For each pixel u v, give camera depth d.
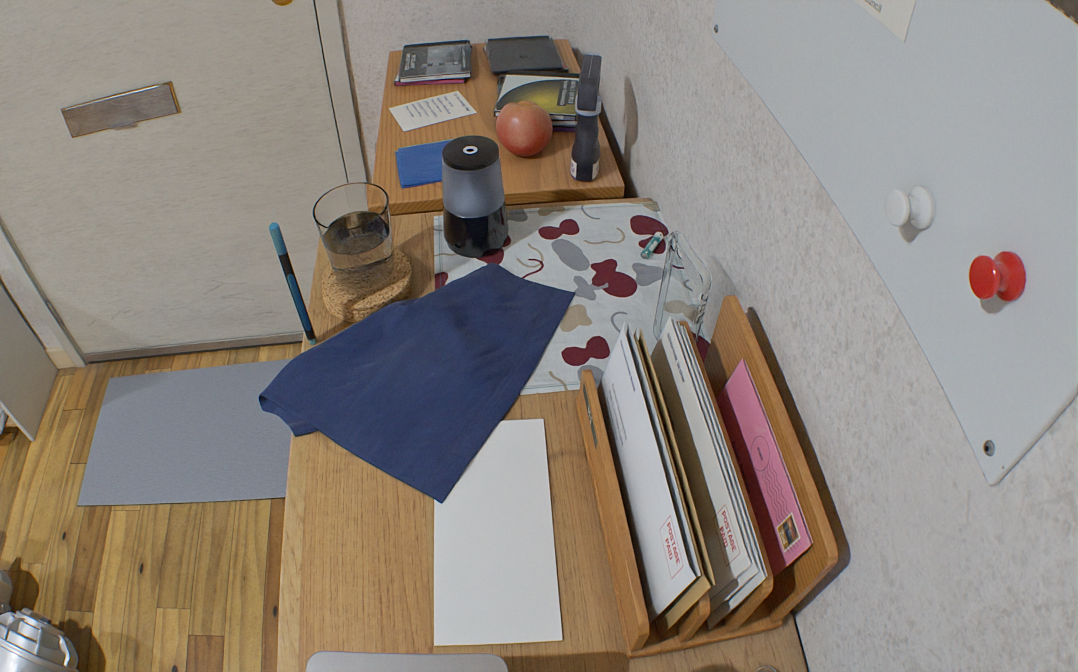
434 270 0.758
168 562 1.382
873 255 0.354
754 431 0.491
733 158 0.571
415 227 0.808
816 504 0.414
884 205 0.336
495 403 0.636
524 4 1.180
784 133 0.464
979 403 0.268
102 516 1.446
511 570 0.530
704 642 0.478
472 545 0.544
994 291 0.231
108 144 1.253
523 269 0.757
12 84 1.074
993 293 0.232
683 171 0.718
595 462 0.567
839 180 0.381
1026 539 0.240
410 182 0.895
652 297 0.729
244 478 1.534
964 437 0.291
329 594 0.514
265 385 1.718
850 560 0.413
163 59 1.136
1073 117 0.185
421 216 0.821
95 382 1.724
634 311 0.716
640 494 0.495
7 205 1.301
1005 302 0.244
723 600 0.449
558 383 0.655
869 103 0.332
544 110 0.902
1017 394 0.240
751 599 0.429
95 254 1.475
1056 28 0.181
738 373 0.519
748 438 0.500
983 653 0.262
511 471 0.591
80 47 1.064
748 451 0.498
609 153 0.946
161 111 1.218
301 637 0.488
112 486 1.498
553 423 0.626
